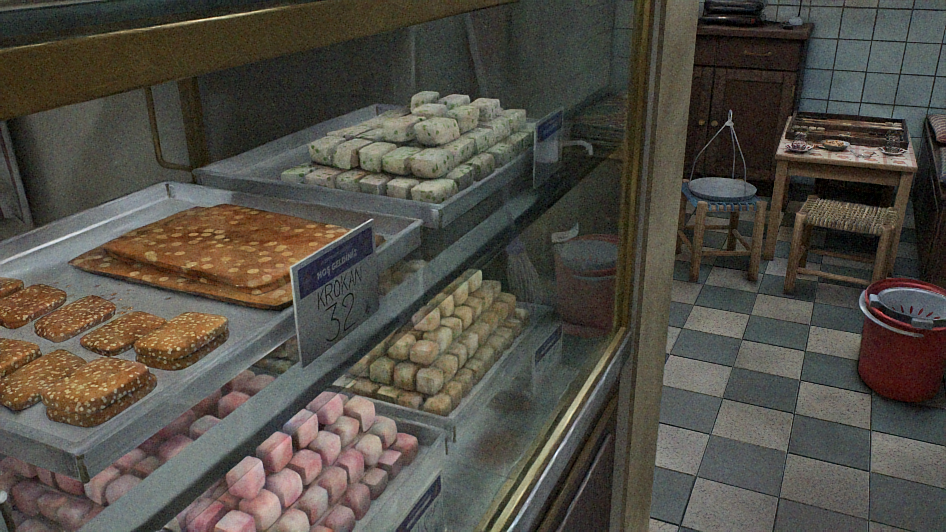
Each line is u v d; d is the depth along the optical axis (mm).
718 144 4055
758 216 3056
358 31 385
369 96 1120
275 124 1206
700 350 2659
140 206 729
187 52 289
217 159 1279
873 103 4023
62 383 425
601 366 961
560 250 1083
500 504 735
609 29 950
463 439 853
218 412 767
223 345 495
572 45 975
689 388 2445
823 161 3113
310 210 692
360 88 1121
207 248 584
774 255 3365
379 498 761
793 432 2232
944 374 2511
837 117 3669
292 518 668
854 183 4187
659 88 950
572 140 995
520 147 881
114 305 533
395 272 1038
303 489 698
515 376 970
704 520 1909
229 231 616
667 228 1138
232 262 560
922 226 3338
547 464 808
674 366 2565
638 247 1035
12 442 393
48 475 694
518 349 973
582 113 1001
